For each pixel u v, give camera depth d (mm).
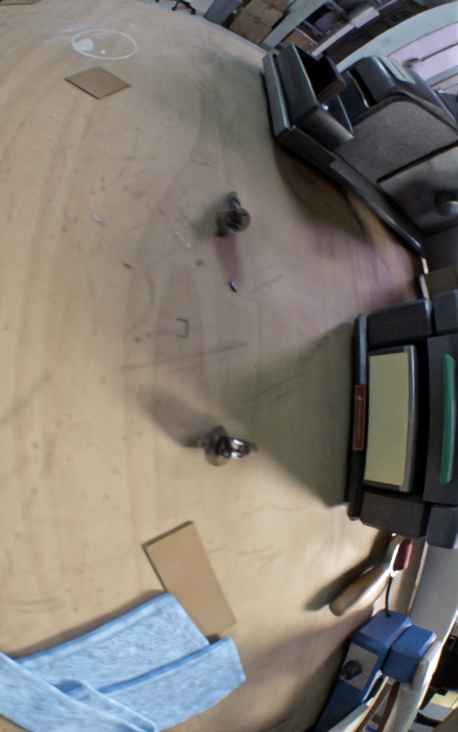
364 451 228
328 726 187
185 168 180
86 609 117
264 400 197
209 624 154
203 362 174
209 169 192
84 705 85
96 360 141
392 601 315
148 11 172
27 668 83
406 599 351
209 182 190
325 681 226
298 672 199
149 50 170
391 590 309
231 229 176
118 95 153
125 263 152
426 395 199
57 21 114
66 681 92
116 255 150
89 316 140
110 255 148
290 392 211
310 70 214
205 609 155
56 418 127
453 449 151
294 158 255
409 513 175
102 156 147
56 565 115
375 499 204
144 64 167
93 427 137
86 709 82
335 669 237
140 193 160
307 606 208
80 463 131
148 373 155
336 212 281
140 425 150
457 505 145
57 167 132
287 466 204
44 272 129
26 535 110
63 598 112
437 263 421
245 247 201
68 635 107
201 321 176
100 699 93
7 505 108
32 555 109
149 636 128
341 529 237
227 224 178
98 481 135
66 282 135
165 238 168
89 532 128
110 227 149
